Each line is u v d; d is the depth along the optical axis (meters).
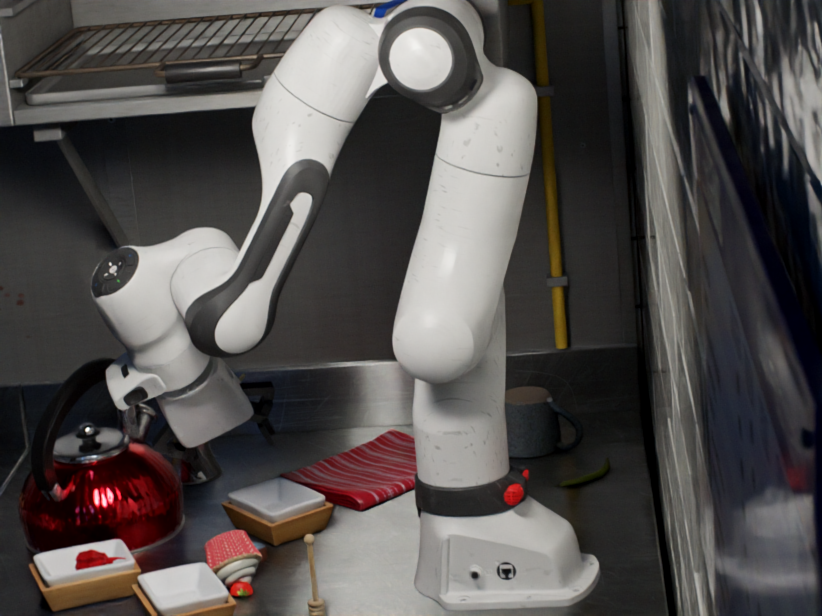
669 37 1.754
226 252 2.544
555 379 3.185
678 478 2.218
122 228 3.171
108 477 2.808
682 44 1.570
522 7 3.052
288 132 2.451
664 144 1.995
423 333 2.431
